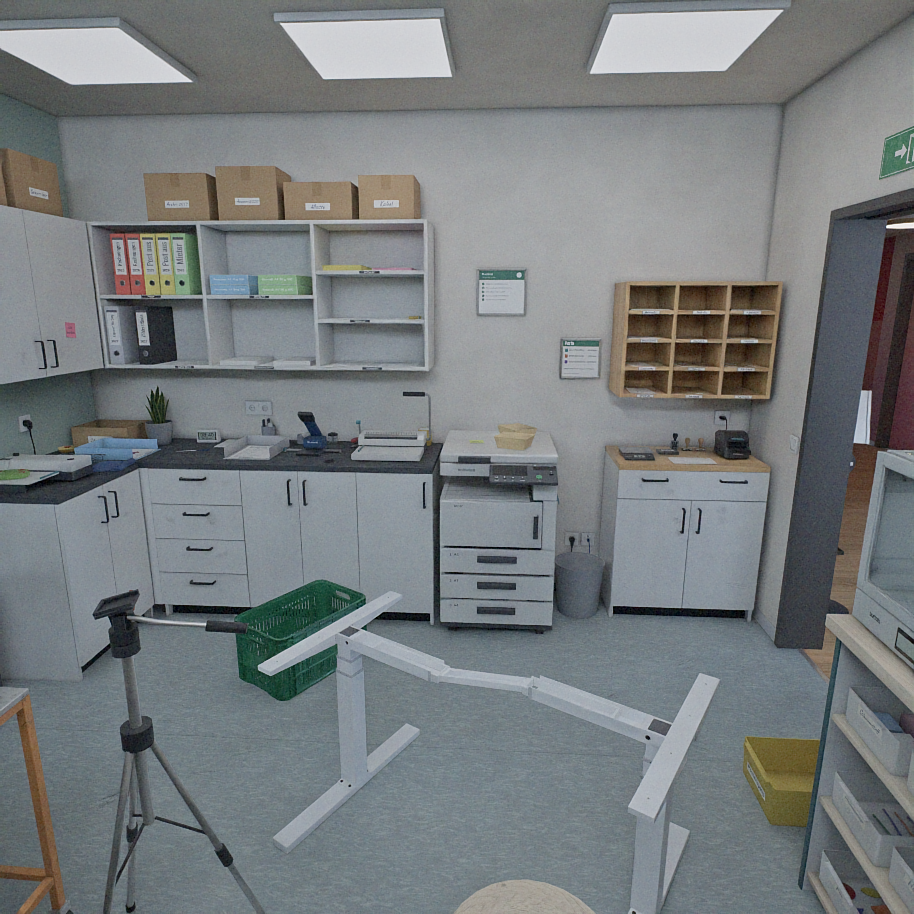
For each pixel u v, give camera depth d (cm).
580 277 357.3
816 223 294.9
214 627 138.5
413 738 254.9
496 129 342.5
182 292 342.7
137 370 387.4
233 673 301.7
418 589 340.8
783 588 319.4
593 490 385.6
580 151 342.3
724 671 304.2
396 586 341.3
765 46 256.9
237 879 161.7
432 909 184.4
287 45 257.0
